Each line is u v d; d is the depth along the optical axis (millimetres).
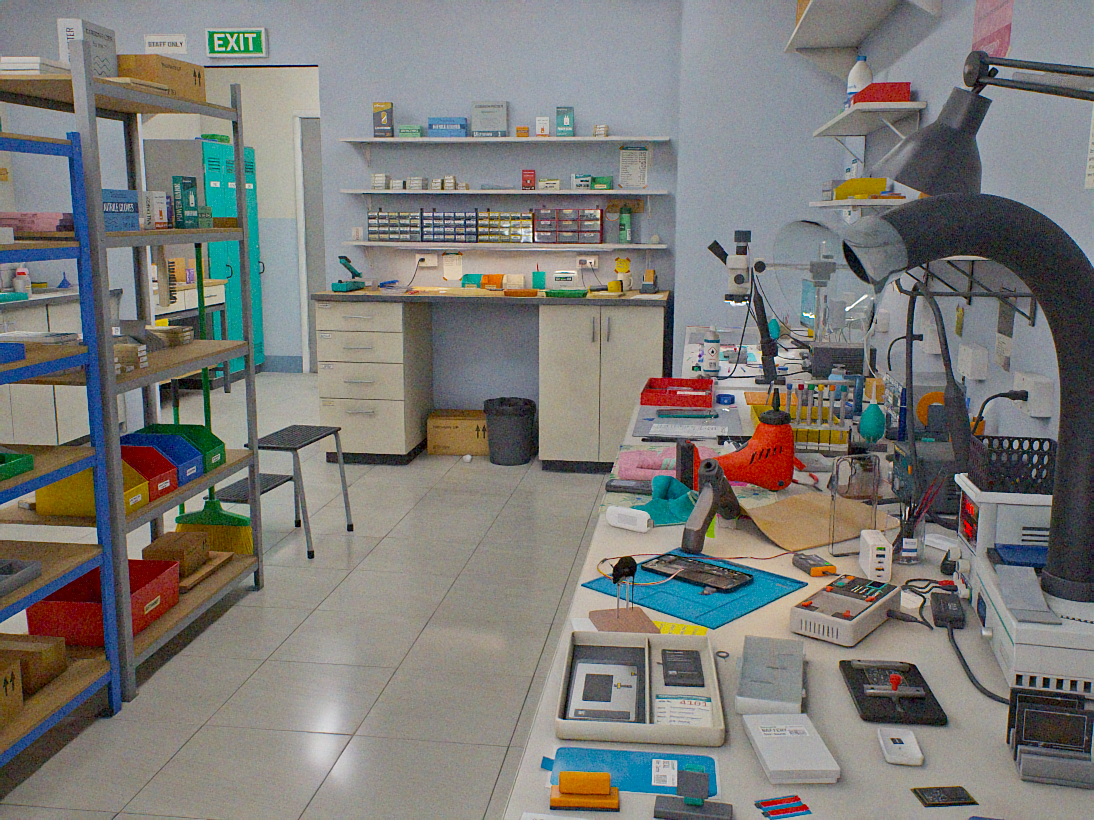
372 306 5367
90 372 2650
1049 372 1993
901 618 1401
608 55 5589
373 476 5318
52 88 2810
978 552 1449
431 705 2868
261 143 8382
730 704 1183
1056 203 1987
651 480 2143
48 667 2686
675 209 5679
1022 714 1049
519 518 4603
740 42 4863
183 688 2970
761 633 1381
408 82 5759
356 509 4732
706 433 2600
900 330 3429
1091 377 1227
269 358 8689
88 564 2672
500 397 5708
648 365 5223
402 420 5452
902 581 1580
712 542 1758
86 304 2622
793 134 4901
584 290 5327
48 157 6120
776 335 4458
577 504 4827
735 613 1443
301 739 2685
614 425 5301
